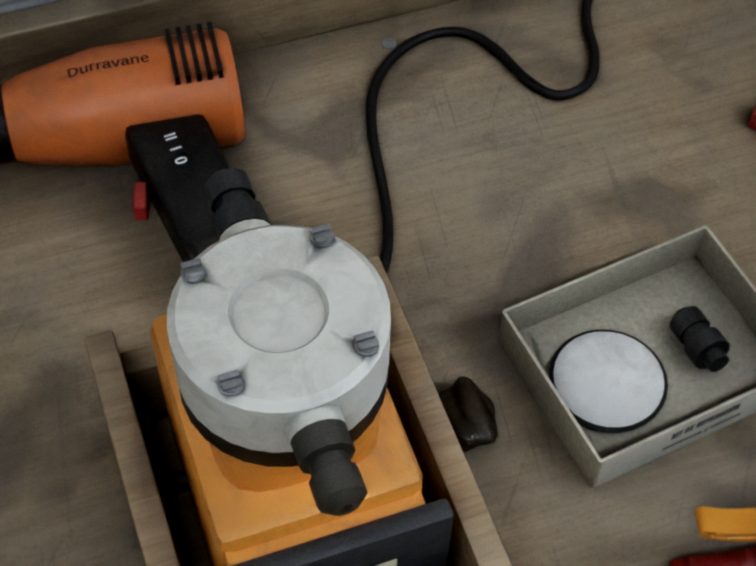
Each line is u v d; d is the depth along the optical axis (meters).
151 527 0.692
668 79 1.003
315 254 0.622
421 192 0.941
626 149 0.965
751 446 0.837
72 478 0.817
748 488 0.821
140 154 0.882
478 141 0.967
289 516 0.647
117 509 0.806
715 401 0.850
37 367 0.859
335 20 1.014
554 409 0.827
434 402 0.734
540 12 1.038
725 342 0.848
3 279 0.895
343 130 0.970
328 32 1.023
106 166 0.924
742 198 0.943
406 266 0.906
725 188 0.947
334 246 0.624
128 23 0.948
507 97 0.990
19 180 0.940
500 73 1.003
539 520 0.807
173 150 0.881
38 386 0.851
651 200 0.940
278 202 0.934
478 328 0.880
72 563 0.787
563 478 0.823
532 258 0.912
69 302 0.886
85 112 0.887
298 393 0.581
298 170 0.949
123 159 0.914
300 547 0.643
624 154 0.963
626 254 0.915
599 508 0.812
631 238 0.922
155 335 0.703
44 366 0.859
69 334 0.872
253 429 0.595
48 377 0.855
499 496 0.815
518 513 0.809
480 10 1.038
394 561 0.671
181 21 0.963
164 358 0.694
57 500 0.809
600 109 0.985
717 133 0.975
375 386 0.612
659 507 0.813
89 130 0.891
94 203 0.930
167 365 0.692
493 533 0.693
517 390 0.856
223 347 0.593
